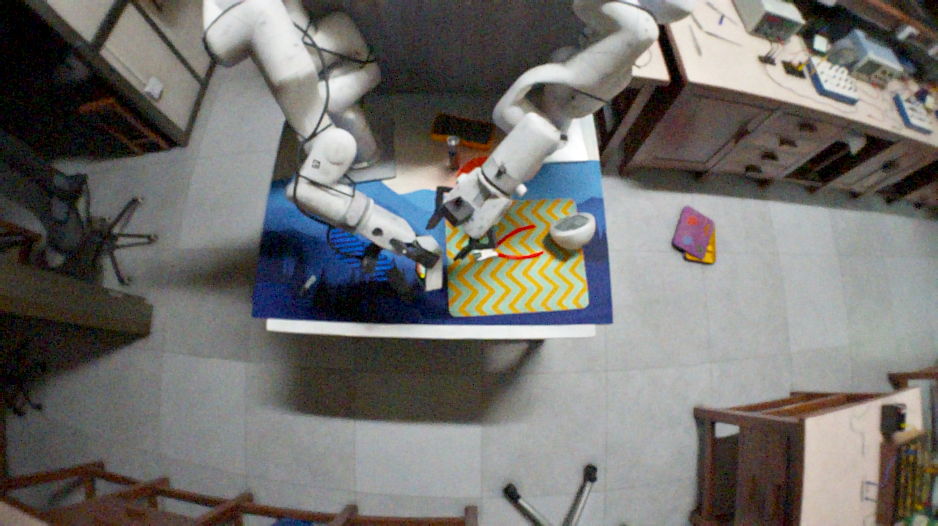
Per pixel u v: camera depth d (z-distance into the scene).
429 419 1.722
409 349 1.802
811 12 1.392
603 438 1.702
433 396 1.749
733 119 1.441
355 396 1.742
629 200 2.001
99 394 1.675
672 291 1.881
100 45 1.241
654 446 1.687
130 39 1.447
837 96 1.206
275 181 1.048
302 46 0.540
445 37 0.895
